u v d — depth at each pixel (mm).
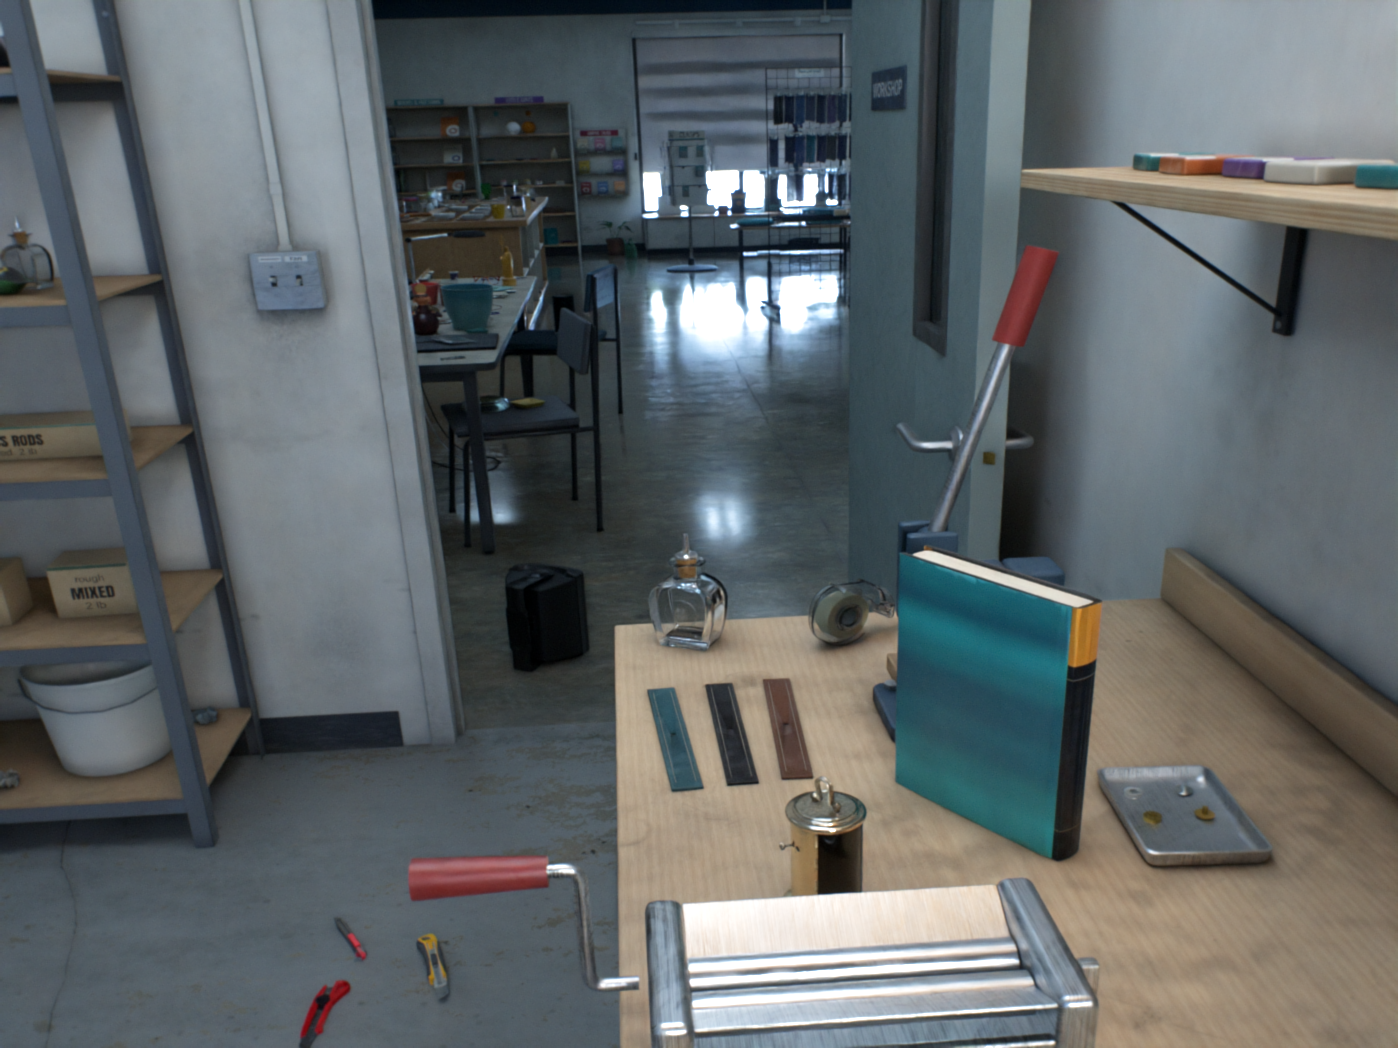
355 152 2330
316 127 2319
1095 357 1627
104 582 2362
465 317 4390
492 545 4089
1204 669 1234
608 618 3537
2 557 2595
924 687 975
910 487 2066
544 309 9703
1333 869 904
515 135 13253
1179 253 1365
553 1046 1889
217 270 2405
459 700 2848
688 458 5222
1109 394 1588
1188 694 1182
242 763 2772
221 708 2766
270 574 2653
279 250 2384
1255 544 1239
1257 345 1210
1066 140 1680
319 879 2331
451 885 616
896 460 2161
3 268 2097
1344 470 1077
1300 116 1109
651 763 1081
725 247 13723
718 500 4624
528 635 3149
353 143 2323
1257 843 926
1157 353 1438
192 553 2622
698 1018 610
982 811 965
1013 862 923
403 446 2554
